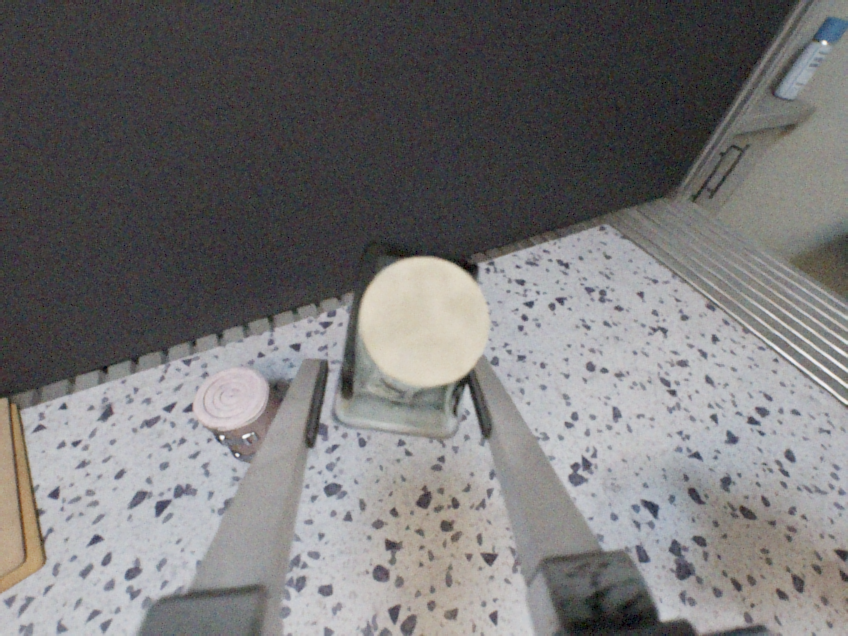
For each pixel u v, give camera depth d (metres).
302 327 0.514
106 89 0.273
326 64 0.333
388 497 0.378
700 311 0.603
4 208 0.292
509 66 0.423
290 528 0.078
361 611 0.316
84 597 0.304
